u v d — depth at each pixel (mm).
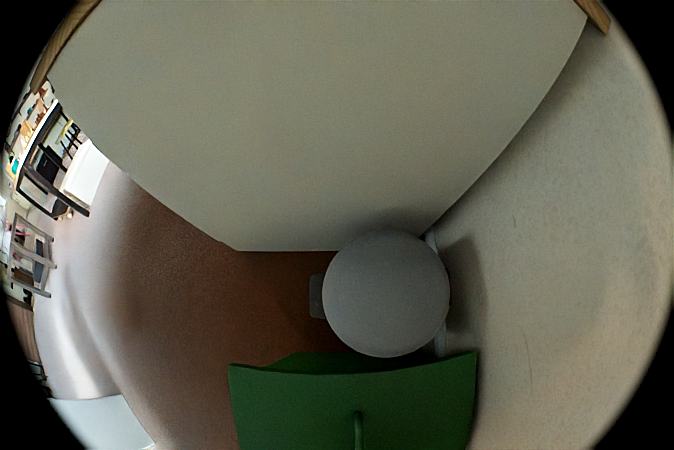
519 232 241
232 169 262
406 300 293
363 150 243
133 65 88
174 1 55
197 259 656
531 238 216
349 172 285
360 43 121
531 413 117
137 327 527
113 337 481
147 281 609
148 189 279
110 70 76
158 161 220
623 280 58
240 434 210
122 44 62
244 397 246
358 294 301
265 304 608
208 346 539
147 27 63
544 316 170
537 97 133
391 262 317
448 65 131
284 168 270
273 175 283
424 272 314
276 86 155
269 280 638
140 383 421
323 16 99
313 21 102
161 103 140
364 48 125
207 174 265
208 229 473
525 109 154
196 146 210
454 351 391
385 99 173
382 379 266
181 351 519
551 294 167
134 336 508
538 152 189
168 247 669
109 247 652
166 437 320
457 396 243
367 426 230
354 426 231
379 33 112
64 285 508
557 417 67
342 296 306
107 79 82
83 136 1175
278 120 193
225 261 657
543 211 192
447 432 211
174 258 653
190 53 105
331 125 204
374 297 296
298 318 594
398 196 351
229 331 566
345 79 153
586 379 60
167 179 262
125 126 147
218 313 587
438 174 288
